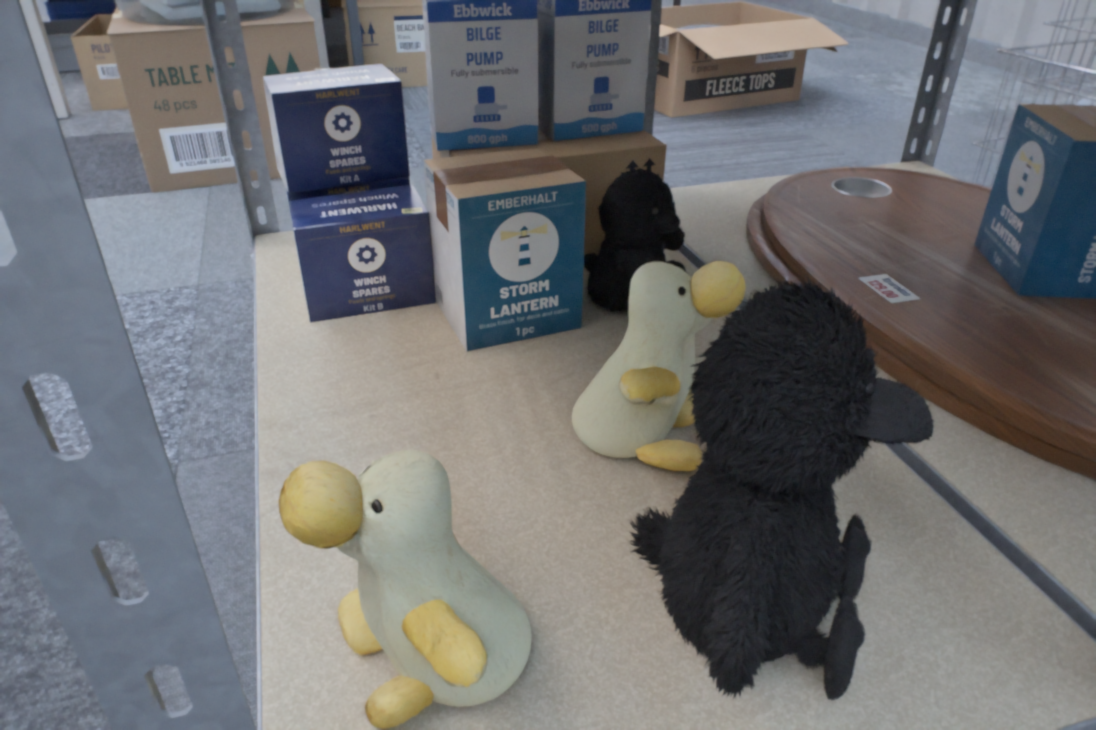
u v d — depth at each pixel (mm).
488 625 463
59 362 176
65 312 171
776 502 446
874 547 594
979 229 937
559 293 831
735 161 1948
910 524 615
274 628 531
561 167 808
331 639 523
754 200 1184
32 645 757
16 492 189
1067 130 777
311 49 1726
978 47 2861
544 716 477
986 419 704
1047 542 599
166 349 1207
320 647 518
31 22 2092
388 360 810
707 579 468
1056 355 742
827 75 2700
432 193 822
